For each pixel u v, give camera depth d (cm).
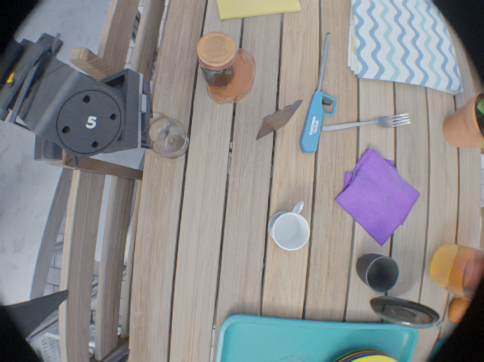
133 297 44.5
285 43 48.7
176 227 45.7
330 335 43.7
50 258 47.7
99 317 44.8
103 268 45.6
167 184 46.3
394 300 43.7
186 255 45.2
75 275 37.5
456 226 46.3
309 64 48.4
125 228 51.5
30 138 45.0
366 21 47.7
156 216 45.8
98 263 117.0
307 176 46.5
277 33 48.9
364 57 47.1
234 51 39.9
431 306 44.3
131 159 96.1
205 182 46.3
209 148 46.9
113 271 48.3
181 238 45.5
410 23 48.6
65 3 47.7
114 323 49.3
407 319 35.3
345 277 44.9
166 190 46.2
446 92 48.2
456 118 42.5
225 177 46.5
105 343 46.0
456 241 45.7
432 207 46.0
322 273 45.0
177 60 48.4
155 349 43.7
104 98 17.6
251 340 43.6
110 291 47.5
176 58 48.4
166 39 48.8
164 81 48.0
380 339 43.6
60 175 44.5
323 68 46.7
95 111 17.5
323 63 46.8
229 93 47.8
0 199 43.9
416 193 46.0
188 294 44.6
